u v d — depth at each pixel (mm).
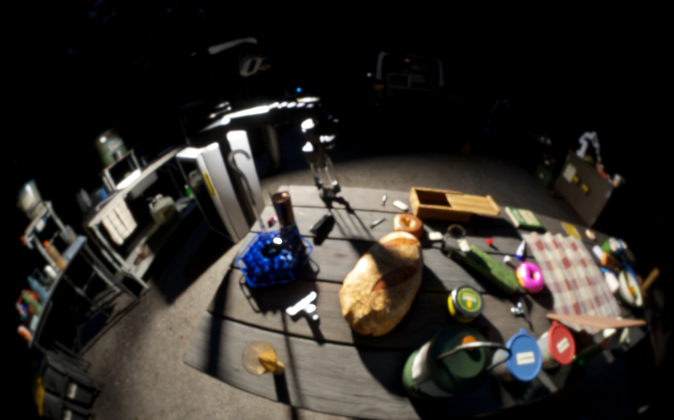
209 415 746
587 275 411
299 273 527
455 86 2750
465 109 2516
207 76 393
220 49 383
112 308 1151
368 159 2779
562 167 2014
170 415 680
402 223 607
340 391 327
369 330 371
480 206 633
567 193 1798
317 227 613
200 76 388
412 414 282
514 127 3318
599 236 551
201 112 404
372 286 389
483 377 188
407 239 481
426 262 532
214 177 1257
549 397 591
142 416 602
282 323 431
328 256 564
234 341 397
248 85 5628
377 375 345
